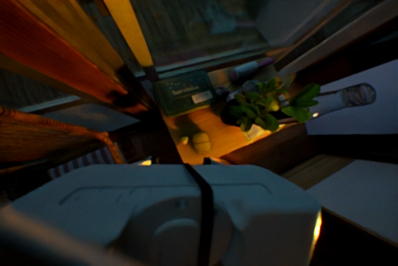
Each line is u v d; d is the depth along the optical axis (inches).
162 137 40.63
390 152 37.87
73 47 7.90
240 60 19.96
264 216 1.99
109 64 12.37
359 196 28.03
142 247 2.05
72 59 8.50
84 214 1.97
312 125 49.28
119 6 7.05
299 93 6.82
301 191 2.80
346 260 38.39
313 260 45.43
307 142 51.17
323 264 45.98
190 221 2.08
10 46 6.50
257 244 2.03
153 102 27.51
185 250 2.08
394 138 43.77
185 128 14.87
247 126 11.72
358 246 41.87
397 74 29.14
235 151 44.80
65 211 2.01
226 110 13.16
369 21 27.68
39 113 14.44
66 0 6.46
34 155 18.96
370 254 39.13
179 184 3.12
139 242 2.03
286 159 48.35
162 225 2.05
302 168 46.02
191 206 2.10
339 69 41.67
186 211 2.10
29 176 30.76
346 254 39.69
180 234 2.03
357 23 29.24
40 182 27.21
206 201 2.12
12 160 17.69
